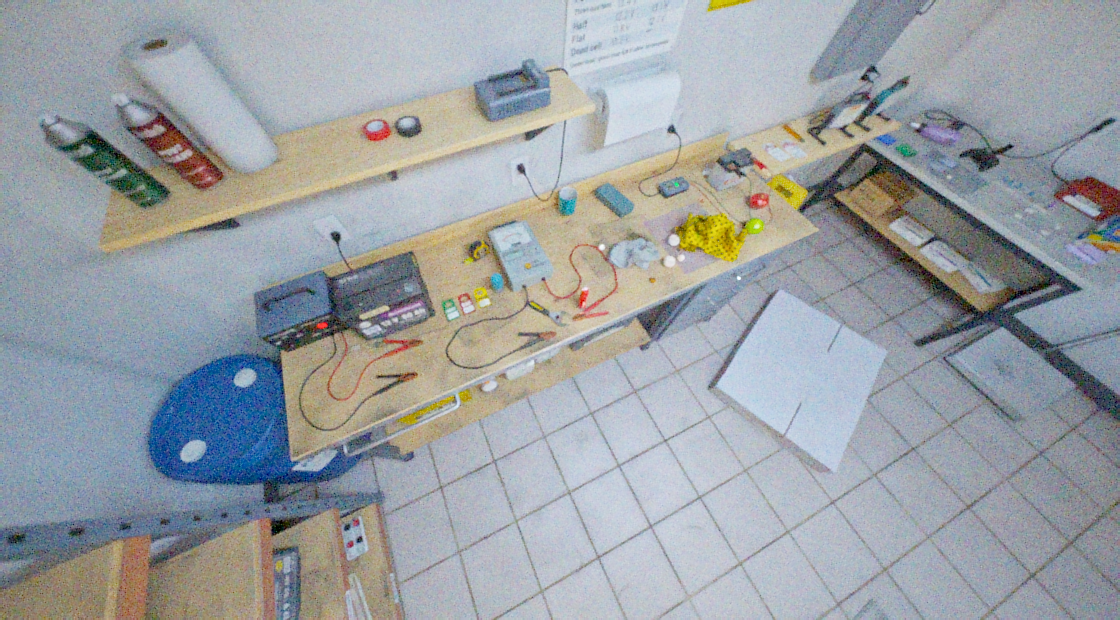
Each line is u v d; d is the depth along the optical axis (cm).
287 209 99.5
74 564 60.2
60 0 54.7
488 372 109.6
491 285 120.7
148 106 60.6
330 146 79.7
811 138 167.0
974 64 184.6
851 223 257.0
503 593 151.4
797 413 178.6
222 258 103.4
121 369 122.0
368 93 84.0
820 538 160.4
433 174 110.8
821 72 145.6
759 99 150.4
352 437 102.7
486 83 83.1
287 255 112.4
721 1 103.6
